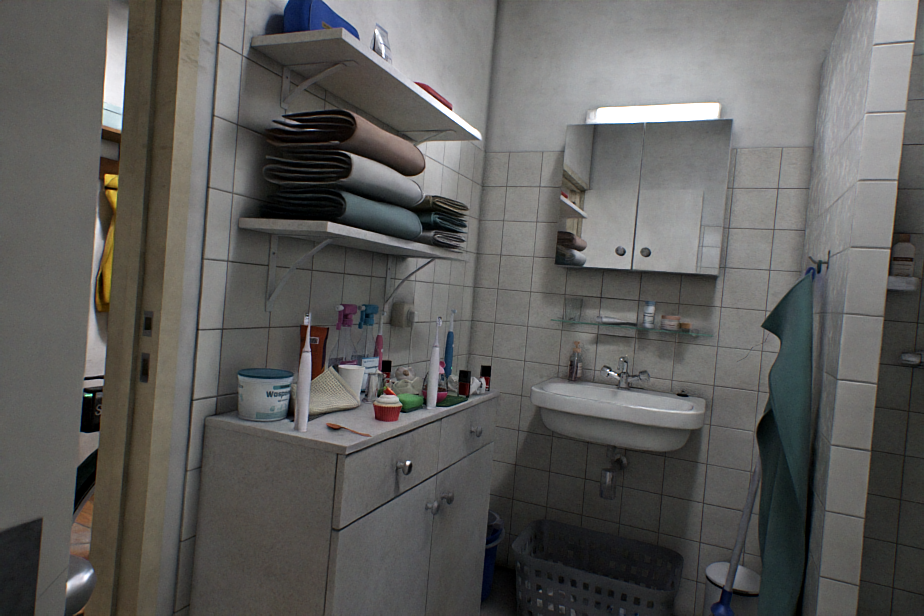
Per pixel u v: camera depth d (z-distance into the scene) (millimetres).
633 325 2372
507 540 2611
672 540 2349
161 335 1186
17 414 153
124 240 1223
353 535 1229
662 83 2393
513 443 2605
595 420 2034
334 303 1715
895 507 2075
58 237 158
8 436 151
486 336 2661
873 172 1358
